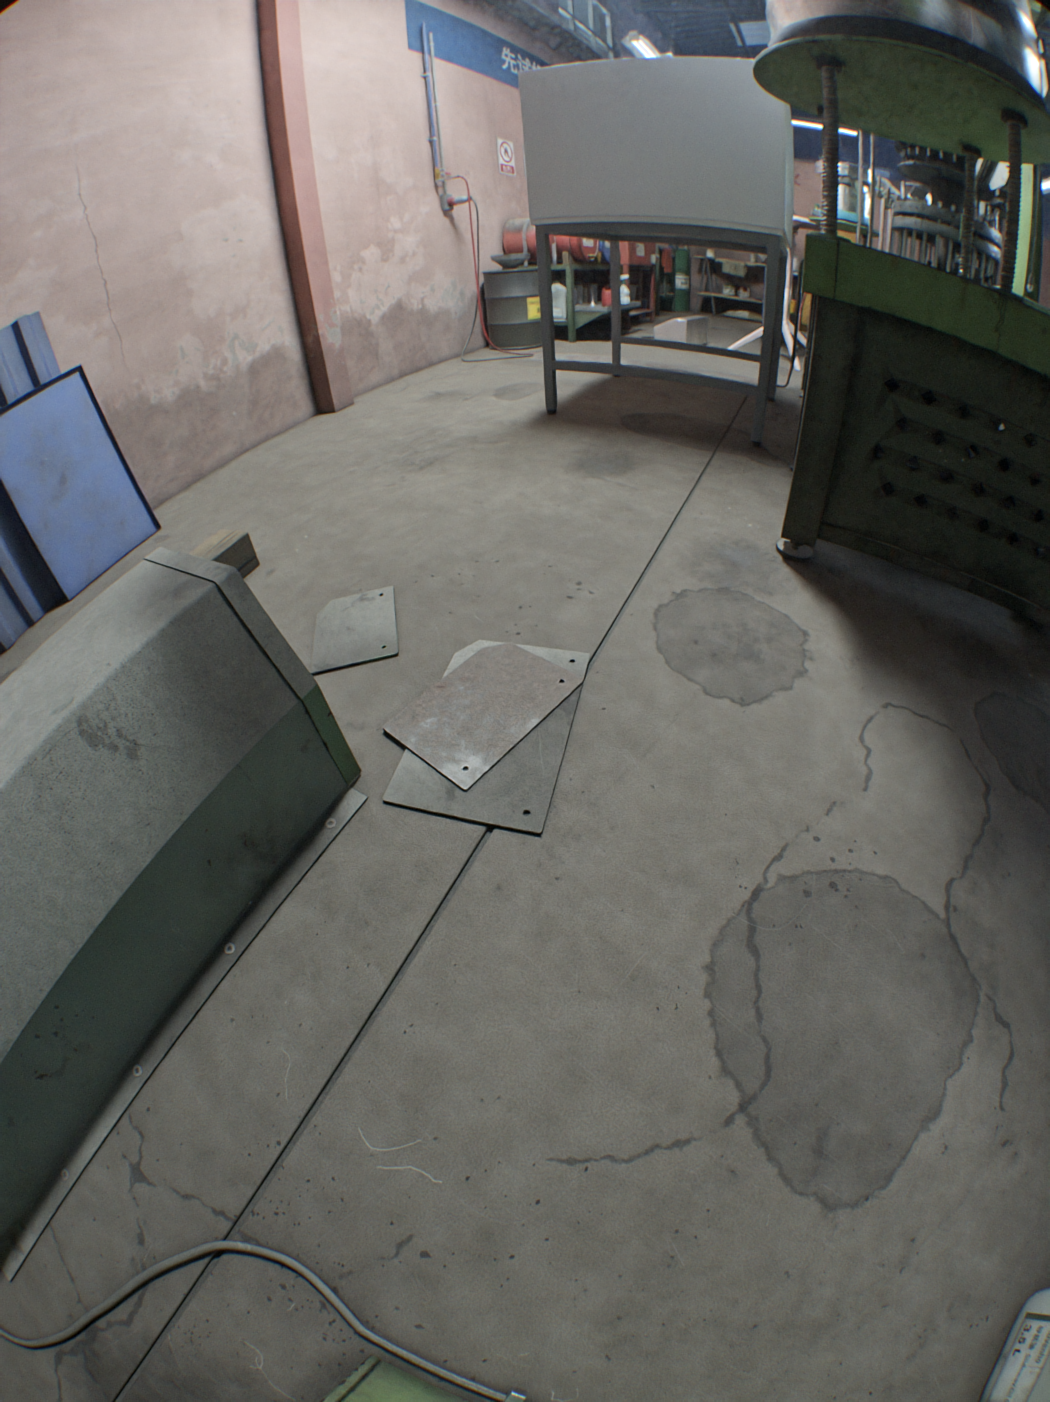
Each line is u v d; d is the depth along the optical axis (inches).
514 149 92.99
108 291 41.12
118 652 18.11
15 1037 12.04
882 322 25.11
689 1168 15.18
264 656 22.59
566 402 76.83
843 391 29.91
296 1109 17.29
